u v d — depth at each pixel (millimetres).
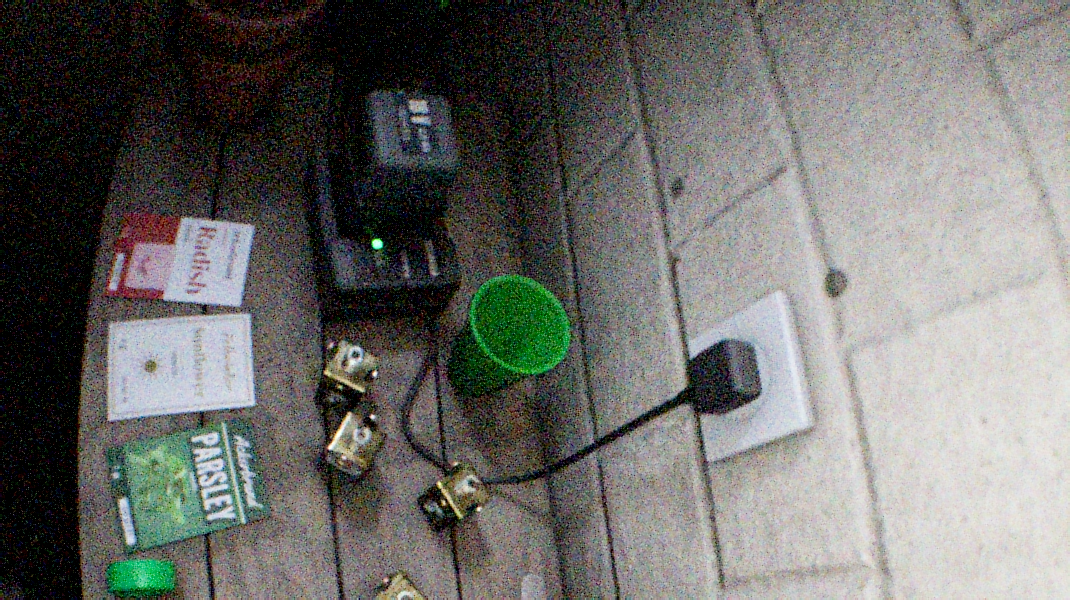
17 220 554
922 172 269
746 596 410
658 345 449
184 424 401
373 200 405
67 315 844
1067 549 247
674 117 401
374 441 439
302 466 456
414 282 458
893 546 320
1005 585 273
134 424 377
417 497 511
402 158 374
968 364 272
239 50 316
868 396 319
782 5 308
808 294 339
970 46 229
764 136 342
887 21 259
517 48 577
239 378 425
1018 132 225
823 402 343
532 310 497
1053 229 226
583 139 494
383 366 499
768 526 388
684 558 454
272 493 441
